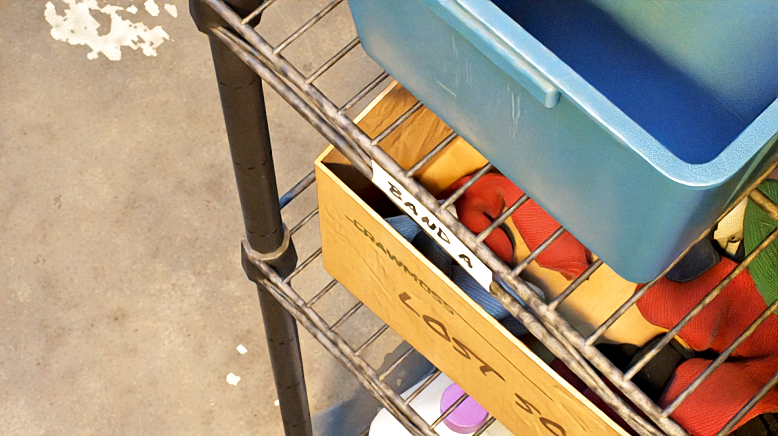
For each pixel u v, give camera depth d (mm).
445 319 1052
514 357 1002
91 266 2031
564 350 825
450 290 1005
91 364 1978
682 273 1148
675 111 843
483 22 675
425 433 1133
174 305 2008
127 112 2120
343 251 1117
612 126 653
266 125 1039
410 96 1094
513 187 1167
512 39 670
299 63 2148
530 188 810
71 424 1947
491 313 1120
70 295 2015
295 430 1534
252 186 1090
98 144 2101
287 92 888
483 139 811
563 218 805
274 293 1206
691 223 731
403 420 1164
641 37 862
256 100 998
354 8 816
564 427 1027
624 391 788
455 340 1065
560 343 827
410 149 1156
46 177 2083
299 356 1390
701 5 869
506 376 1040
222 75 968
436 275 1019
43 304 2011
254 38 869
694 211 704
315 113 883
